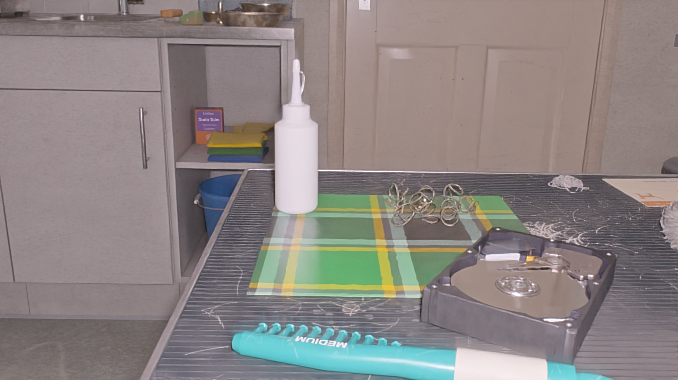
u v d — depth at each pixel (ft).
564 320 1.332
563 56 7.613
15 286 6.551
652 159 7.958
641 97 7.729
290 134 2.061
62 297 6.593
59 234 6.163
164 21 6.115
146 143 5.911
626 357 1.363
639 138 7.878
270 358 1.298
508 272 1.583
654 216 2.229
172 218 6.198
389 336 1.424
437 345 1.398
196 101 6.979
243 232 2.008
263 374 1.280
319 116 7.753
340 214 2.174
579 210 2.275
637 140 7.885
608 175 2.730
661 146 7.911
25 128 5.857
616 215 2.231
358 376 1.275
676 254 1.914
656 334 1.455
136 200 6.072
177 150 6.155
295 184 2.107
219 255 1.833
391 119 7.794
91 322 6.599
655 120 7.814
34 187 6.023
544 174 2.726
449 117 7.821
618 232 2.073
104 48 5.656
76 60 5.684
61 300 6.603
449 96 7.744
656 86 7.692
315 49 7.519
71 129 5.865
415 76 7.645
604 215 2.229
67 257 6.234
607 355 1.367
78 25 5.469
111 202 6.075
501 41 7.524
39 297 6.590
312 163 2.114
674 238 1.879
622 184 2.585
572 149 7.916
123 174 5.996
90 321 6.619
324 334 1.385
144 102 5.800
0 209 6.083
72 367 5.821
